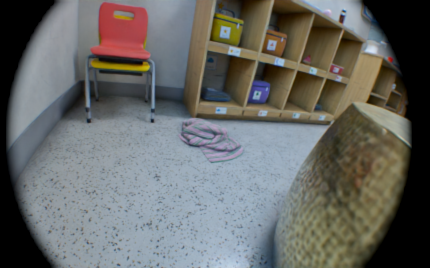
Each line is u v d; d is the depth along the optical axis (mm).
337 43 1180
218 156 780
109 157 641
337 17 1476
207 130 864
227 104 1178
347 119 285
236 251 421
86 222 405
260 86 1273
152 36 1123
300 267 248
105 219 426
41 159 547
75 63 990
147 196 522
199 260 386
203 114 1149
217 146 812
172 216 478
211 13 846
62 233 362
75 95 1007
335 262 191
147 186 557
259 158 839
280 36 1149
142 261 359
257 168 762
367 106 348
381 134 196
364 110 267
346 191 213
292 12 1141
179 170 655
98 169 575
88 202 456
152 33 1114
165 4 1053
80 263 318
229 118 1232
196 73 1053
